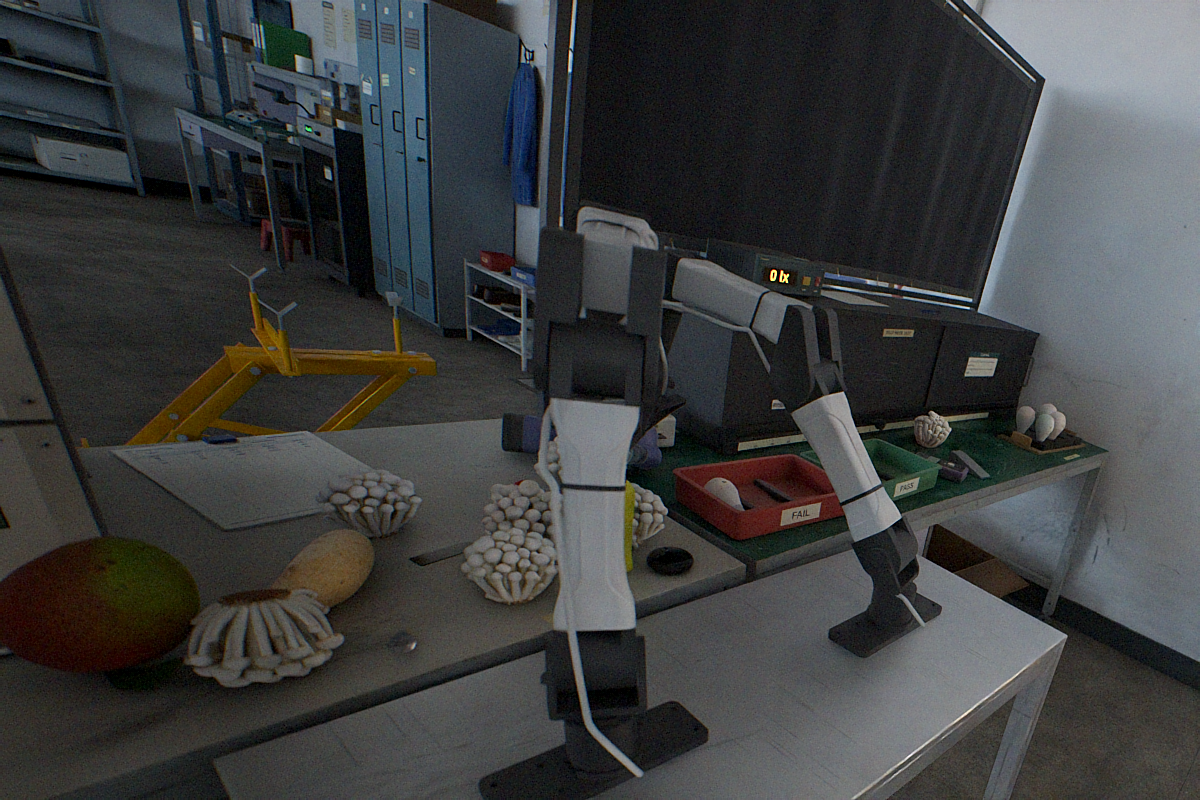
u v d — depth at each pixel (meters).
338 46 3.636
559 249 0.414
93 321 2.125
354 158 3.115
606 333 0.448
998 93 1.922
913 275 2.009
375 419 2.263
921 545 1.462
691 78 1.098
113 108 3.681
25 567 0.364
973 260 2.262
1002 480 1.715
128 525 0.551
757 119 1.261
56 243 2.648
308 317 2.914
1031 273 2.379
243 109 3.808
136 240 3.055
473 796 0.473
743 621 0.827
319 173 3.301
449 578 0.678
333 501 0.629
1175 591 2.549
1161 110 2.042
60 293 2.223
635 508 0.866
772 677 0.753
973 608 1.072
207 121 3.280
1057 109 2.158
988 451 1.919
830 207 1.570
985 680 0.905
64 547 0.378
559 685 0.488
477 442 0.976
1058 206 2.267
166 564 0.411
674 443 1.248
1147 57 2.002
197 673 0.434
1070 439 2.269
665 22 1.006
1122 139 2.117
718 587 0.909
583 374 0.444
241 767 0.409
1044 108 2.172
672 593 0.829
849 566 1.055
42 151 3.389
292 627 0.478
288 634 0.468
